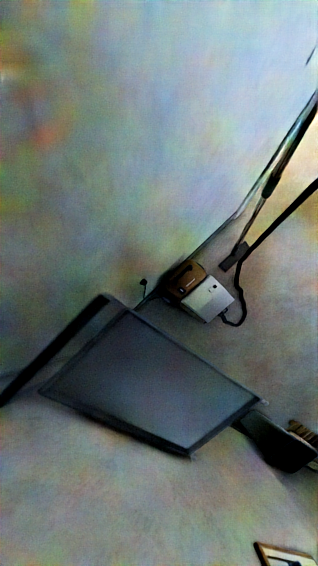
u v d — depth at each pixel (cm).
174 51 18.5
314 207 113.0
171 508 45.7
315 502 115.4
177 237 64.7
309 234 118.4
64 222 25.3
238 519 57.2
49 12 11.7
